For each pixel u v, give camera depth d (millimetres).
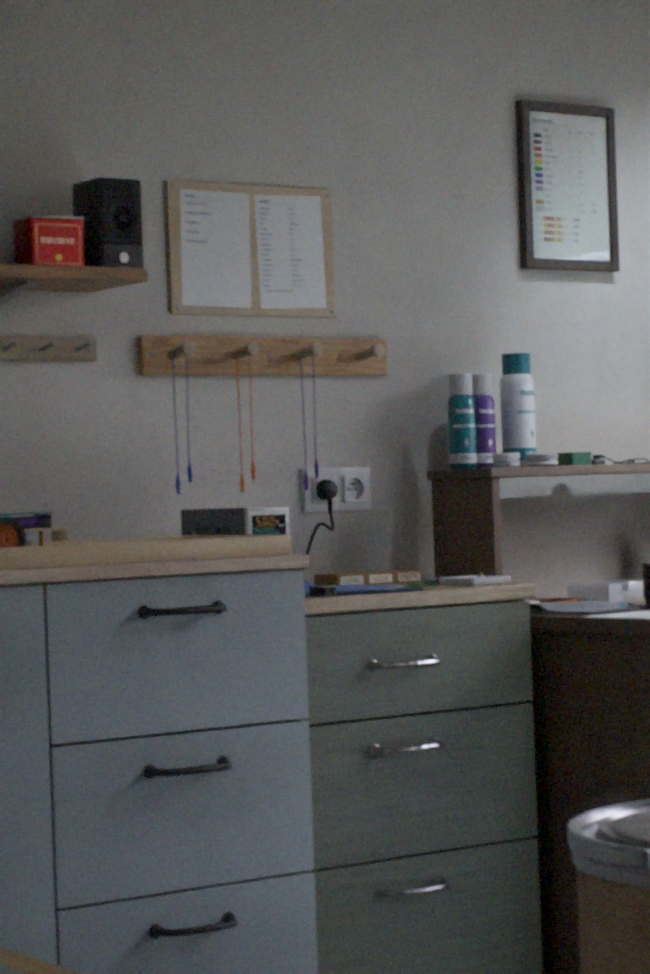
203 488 4007
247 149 4078
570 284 4520
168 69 3985
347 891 3691
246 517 3651
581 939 2161
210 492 4016
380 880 3730
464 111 4372
